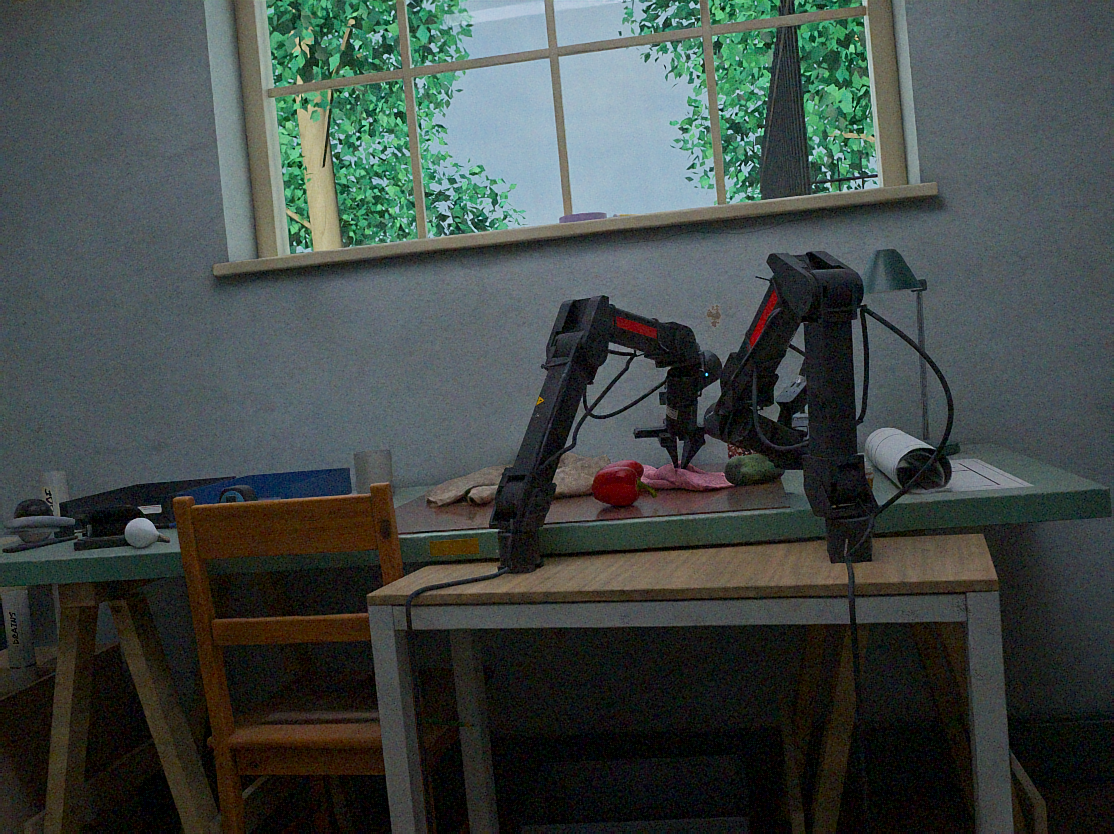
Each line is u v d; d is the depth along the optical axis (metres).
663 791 2.177
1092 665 2.365
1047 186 2.322
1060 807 2.259
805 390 1.735
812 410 1.510
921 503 1.631
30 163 2.704
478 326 2.542
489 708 2.593
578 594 1.474
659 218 2.426
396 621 1.564
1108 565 2.347
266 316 2.626
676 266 2.460
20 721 2.189
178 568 1.833
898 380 2.397
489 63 2.704
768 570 1.483
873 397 2.408
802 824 1.748
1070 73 2.300
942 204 2.359
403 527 1.847
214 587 2.504
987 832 1.331
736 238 2.435
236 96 2.746
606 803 2.194
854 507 1.487
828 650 2.456
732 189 13.644
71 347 2.715
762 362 1.627
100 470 2.722
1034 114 2.317
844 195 2.358
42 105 2.689
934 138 2.354
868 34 2.548
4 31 2.695
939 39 2.340
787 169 3.481
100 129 2.668
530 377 2.530
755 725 2.493
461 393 2.559
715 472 2.166
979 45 2.327
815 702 2.468
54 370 2.726
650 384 2.486
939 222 2.363
